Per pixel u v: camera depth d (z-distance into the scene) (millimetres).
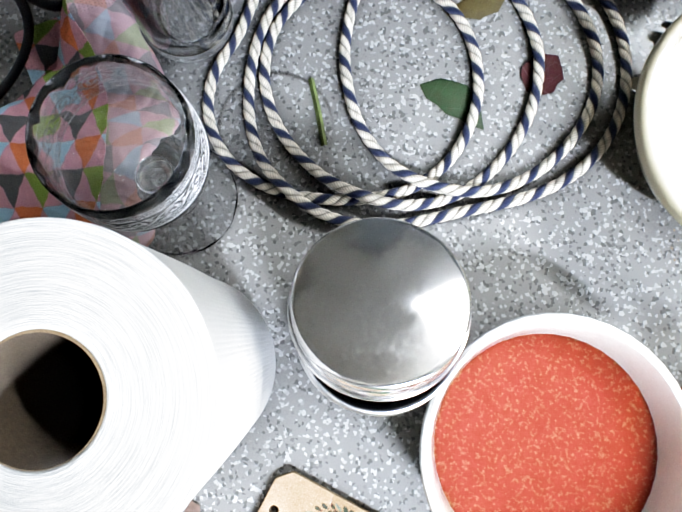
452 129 461
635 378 408
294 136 460
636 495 405
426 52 467
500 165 451
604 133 456
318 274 341
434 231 453
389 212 454
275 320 446
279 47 466
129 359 216
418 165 458
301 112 462
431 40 467
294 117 461
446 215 447
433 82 463
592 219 454
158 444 213
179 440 214
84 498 211
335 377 322
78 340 217
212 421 214
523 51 467
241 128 460
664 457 401
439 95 461
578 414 410
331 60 466
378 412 341
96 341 217
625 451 407
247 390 291
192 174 318
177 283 218
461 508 403
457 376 411
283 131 451
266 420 439
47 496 211
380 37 468
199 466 213
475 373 412
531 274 450
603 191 457
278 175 442
